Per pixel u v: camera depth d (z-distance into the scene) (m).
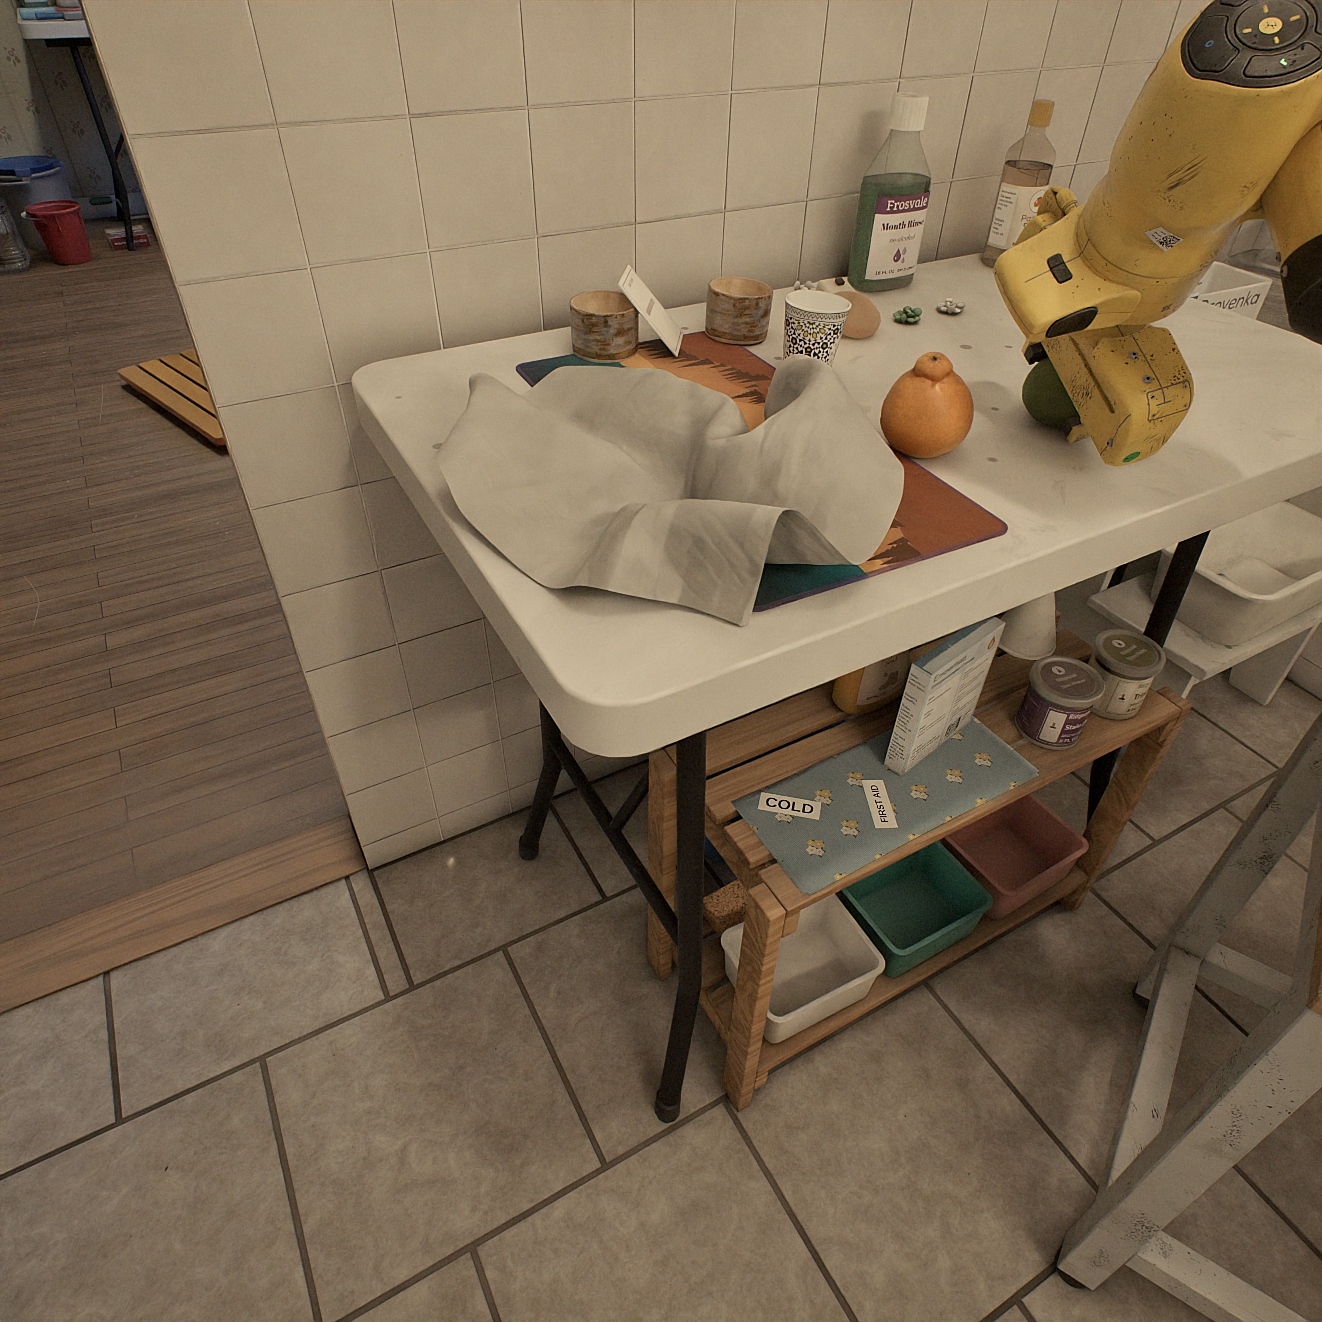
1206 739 1.516
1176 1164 0.713
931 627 0.595
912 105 0.910
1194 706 1.578
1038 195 1.034
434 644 1.104
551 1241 0.932
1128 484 0.687
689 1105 1.040
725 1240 0.935
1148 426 0.621
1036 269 0.585
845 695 0.957
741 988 0.893
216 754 1.451
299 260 0.784
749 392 0.801
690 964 0.895
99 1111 1.024
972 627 0.868
